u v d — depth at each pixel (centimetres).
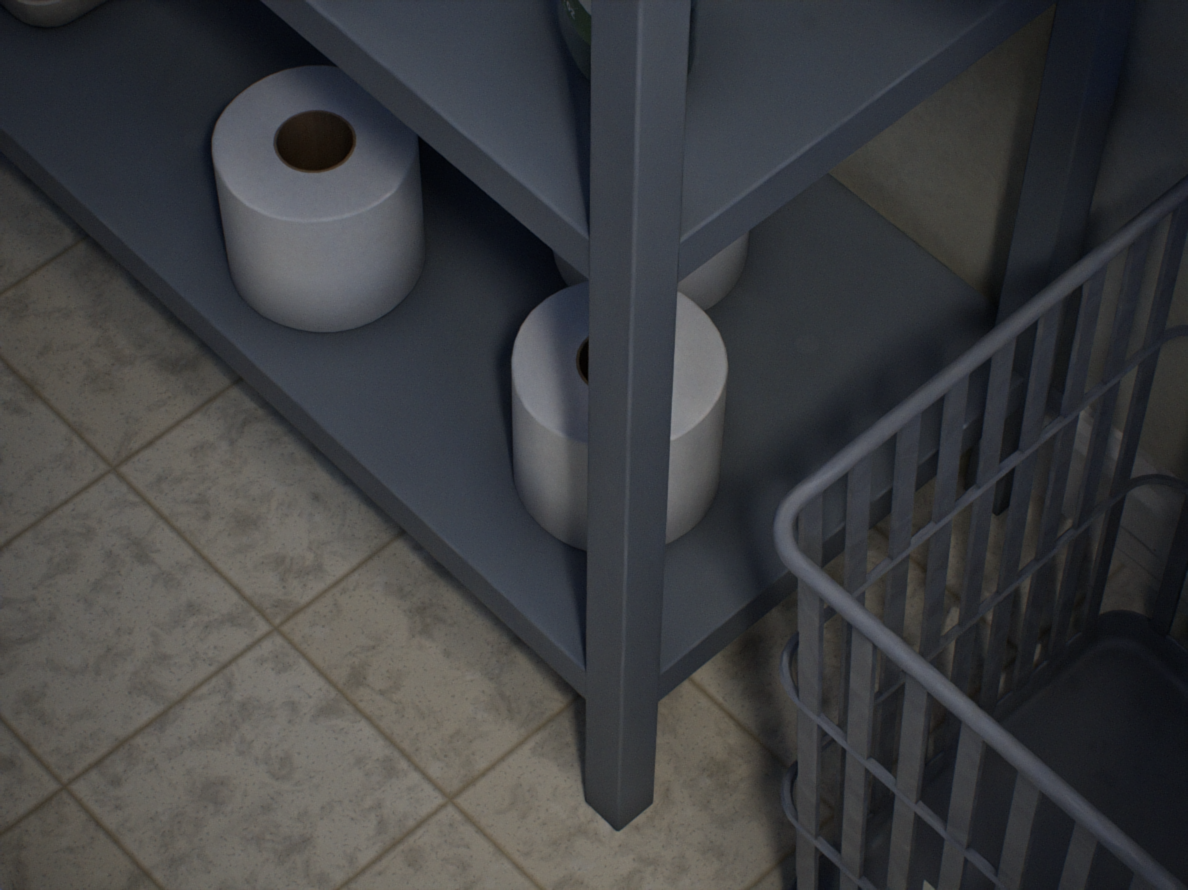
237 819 168.1
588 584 150.0
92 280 189.6
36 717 171.6
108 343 186.8
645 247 125.8
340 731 171.3
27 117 178.8
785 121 131.9
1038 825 167.9
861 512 138.9
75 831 167.5
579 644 158.5
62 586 176.7
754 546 162.1
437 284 172.0
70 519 179.3
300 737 171.1
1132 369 168.1
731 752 170.8
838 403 167.5
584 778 169.7
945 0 136.0
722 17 135.3
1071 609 168.1
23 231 191.8
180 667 173.6
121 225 174.2
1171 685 173.1
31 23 182.0
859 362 169.1
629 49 115.8
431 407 167.1
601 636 152.7
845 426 166.6
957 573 177.8
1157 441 170.4
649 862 166.8
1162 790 169.2
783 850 167.3
